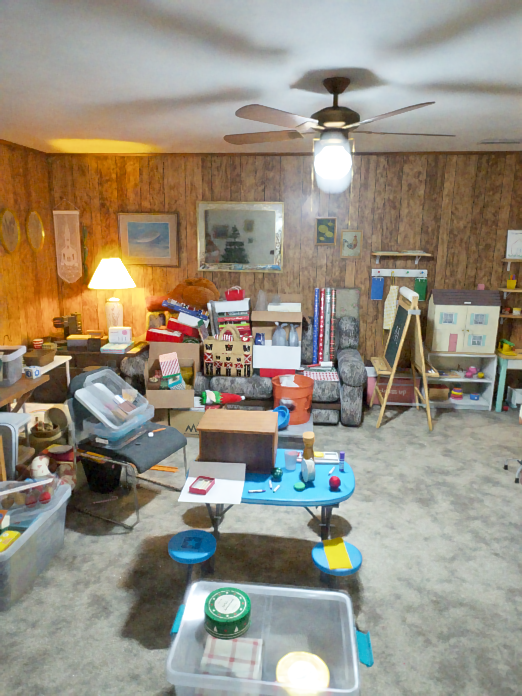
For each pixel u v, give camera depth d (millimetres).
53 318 4816
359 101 2882
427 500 3201
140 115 3301
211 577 2471
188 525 2901
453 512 3069
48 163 5067
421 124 3482
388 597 2351
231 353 4358
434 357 5095
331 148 2523
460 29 1851
